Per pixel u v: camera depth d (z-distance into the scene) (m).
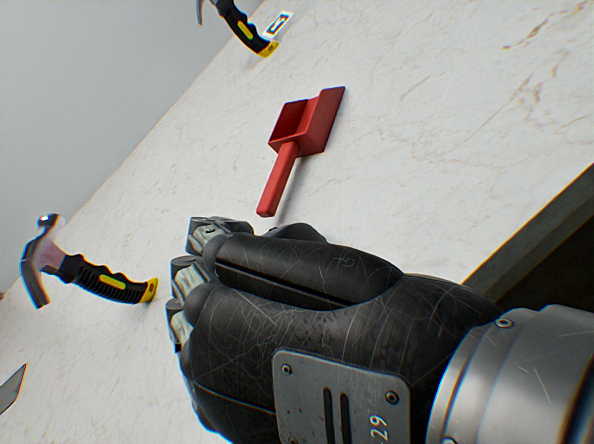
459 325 0.092
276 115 0.523
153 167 0.732
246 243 0.124
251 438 0.125
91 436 0.411
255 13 0.825
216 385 0.125
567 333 0.076
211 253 0.129
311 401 0.106
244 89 0.644
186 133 0.714
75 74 0.762
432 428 0.082
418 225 0.287
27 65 0.726
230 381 0.121
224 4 0.587
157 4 0.757
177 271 0.166
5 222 0.852
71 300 0.644
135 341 0.453
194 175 0.593
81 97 0.786
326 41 0.542
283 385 0.109
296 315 0.112
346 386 0.099
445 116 0.326
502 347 0.080
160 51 0.801
